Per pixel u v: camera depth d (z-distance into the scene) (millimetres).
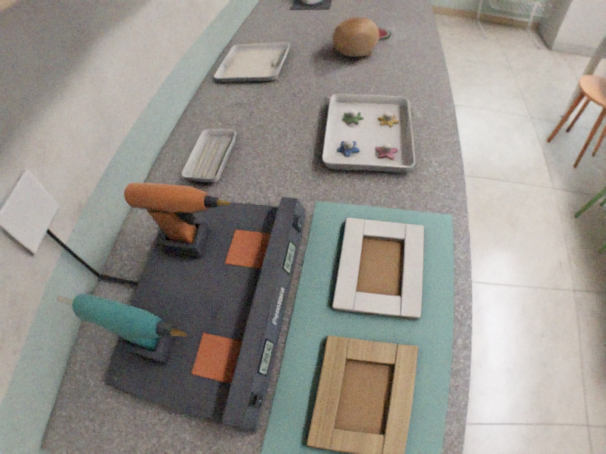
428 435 381
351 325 475
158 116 697
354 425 400
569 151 1718
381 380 427
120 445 408
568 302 1271
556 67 2188
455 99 2029
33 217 398
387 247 529
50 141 428
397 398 403
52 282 461
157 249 555
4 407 357
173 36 686
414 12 957
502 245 1469
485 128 1870
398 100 691
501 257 1439
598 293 1261
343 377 435
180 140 724
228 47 927
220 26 890
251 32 963
